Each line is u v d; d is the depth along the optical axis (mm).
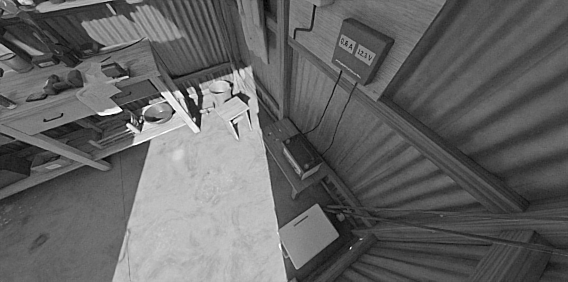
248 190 1606
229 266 1274
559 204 366
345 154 1098
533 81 341
